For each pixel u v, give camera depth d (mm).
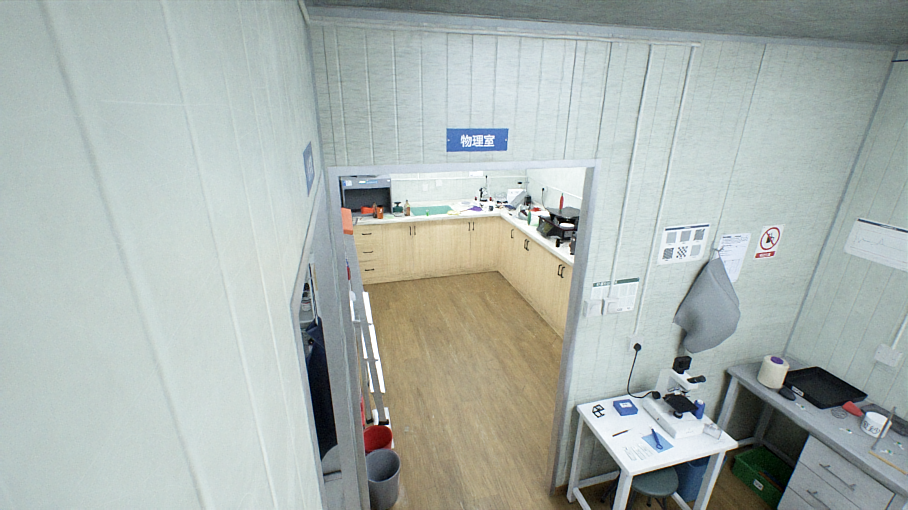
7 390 90
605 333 2153
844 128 2088
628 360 2278
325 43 1330
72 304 113
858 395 2243
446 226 5428
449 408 3241
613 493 2550
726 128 1887
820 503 2030
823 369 2411
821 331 2428
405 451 2839
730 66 1774
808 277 2445
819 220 2288
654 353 2316
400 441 2922
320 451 2173
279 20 630
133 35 161
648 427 2089
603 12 1341
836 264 2321
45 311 103
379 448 2806
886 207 2084
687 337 2244
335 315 1612
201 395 196
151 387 151
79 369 113
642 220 1948
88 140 128
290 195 573
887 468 1809
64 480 104
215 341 222
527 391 3440
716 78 1777
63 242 111
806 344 2516
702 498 2171
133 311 143
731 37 1720
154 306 159
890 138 2044
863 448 1914
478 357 3890
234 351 254
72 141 119
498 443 2914
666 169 1879
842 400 2220
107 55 142
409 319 4553
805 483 2133
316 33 1314
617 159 1788
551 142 1674
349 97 1408
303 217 717
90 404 116
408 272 5522
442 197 5955
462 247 5607
